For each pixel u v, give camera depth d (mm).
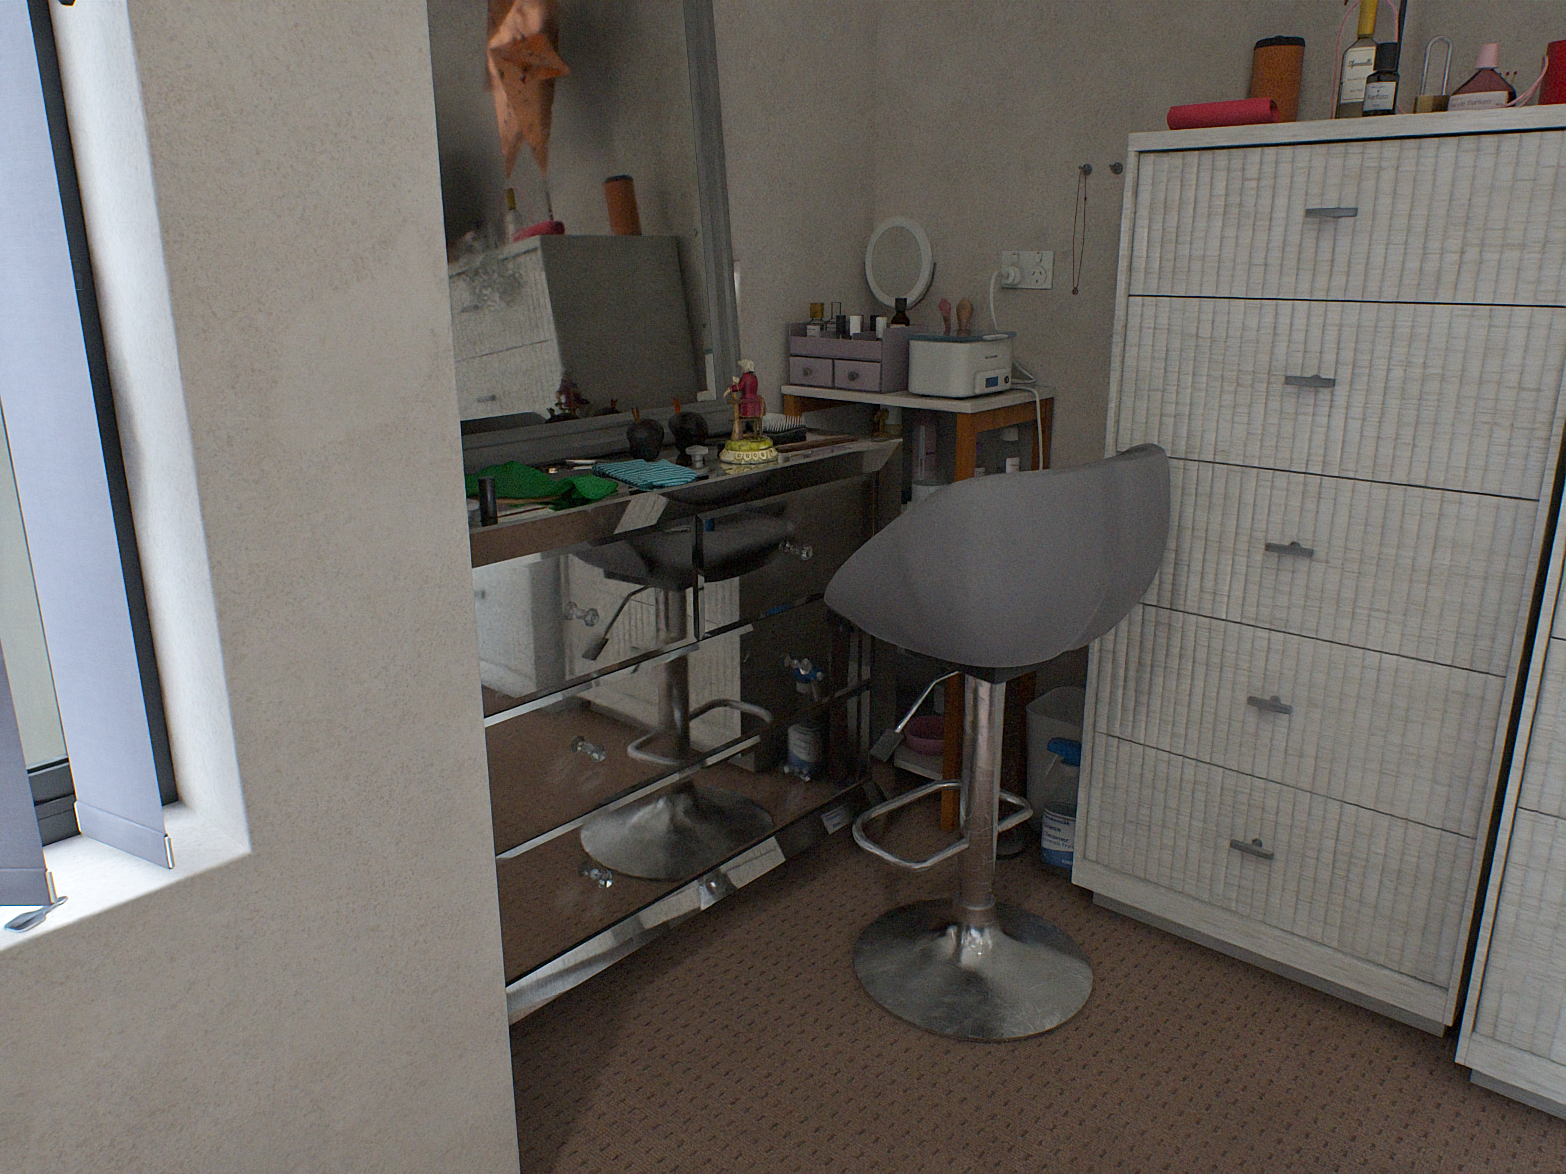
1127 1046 1713
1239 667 1765
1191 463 1747
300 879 1077
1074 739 2220
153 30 857
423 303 1065
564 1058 1691
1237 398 1681
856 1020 1772
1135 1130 1550
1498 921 1525
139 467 1014
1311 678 1698
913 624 1573
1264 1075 1652
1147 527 1573
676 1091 1624
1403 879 1671
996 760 1778
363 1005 1155
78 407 877
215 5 886
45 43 933
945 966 1832
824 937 1985
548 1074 1658
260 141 929
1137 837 1944
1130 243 1734
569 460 1816
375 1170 1204
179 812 1106
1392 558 1590
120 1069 980
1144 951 1943
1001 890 2128
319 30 949
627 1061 1684
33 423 912
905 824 2372
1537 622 1565
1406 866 1665
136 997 979
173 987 1002
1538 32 1705
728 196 2192
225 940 1031
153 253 902
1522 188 1404
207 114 896
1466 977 1687
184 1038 1019
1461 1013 1784
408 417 1075
